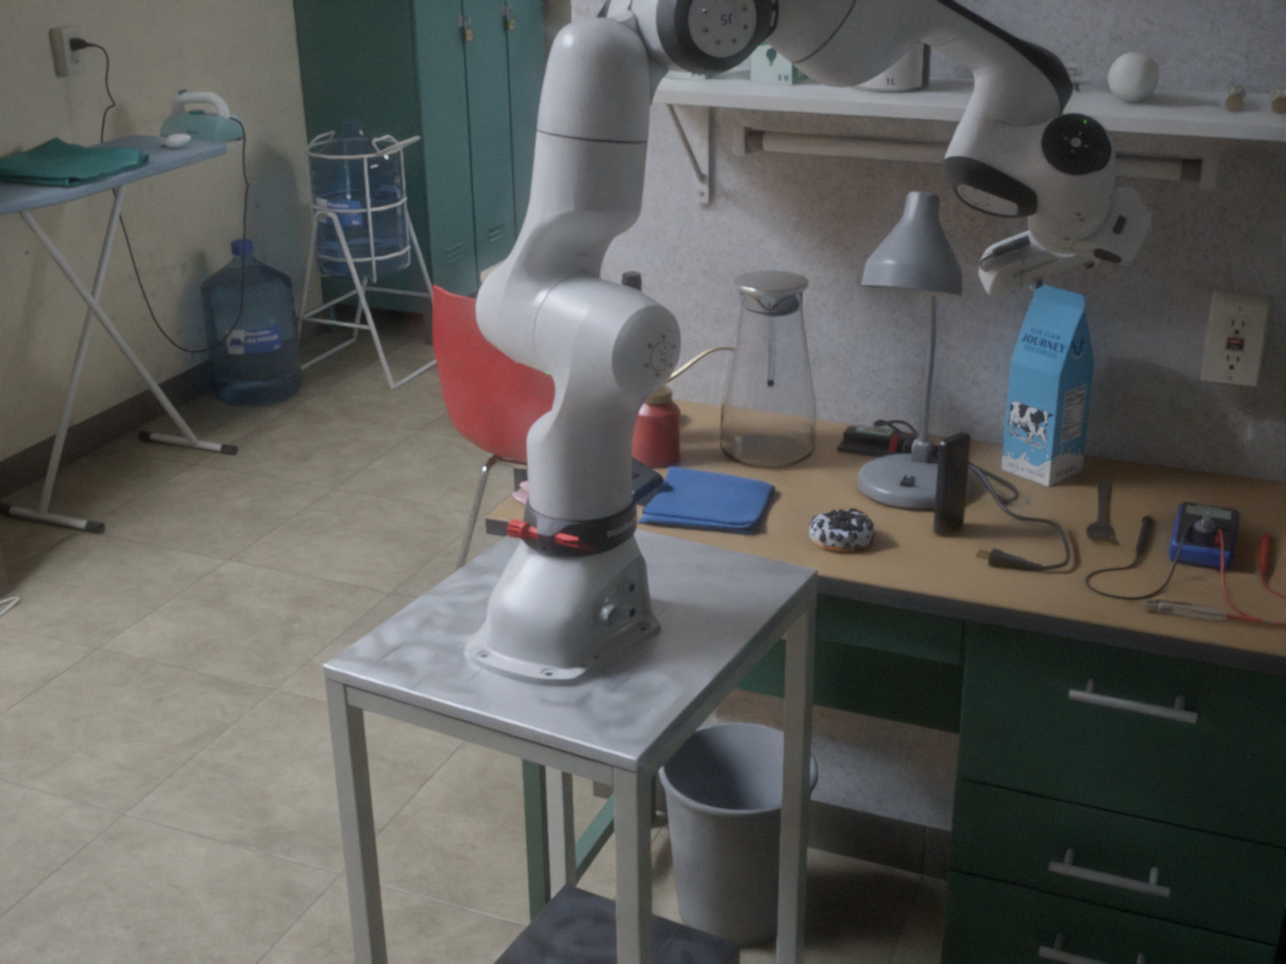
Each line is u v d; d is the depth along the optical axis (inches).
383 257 186.63
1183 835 71.49
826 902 98.73
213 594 139.00
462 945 95.29
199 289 184.28
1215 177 72.67
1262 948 72.09
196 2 176.36
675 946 76.53
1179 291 80.86
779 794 98.40
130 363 174.78
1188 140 71.98
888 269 72.36
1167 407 83.39
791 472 84.13
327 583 140.80
